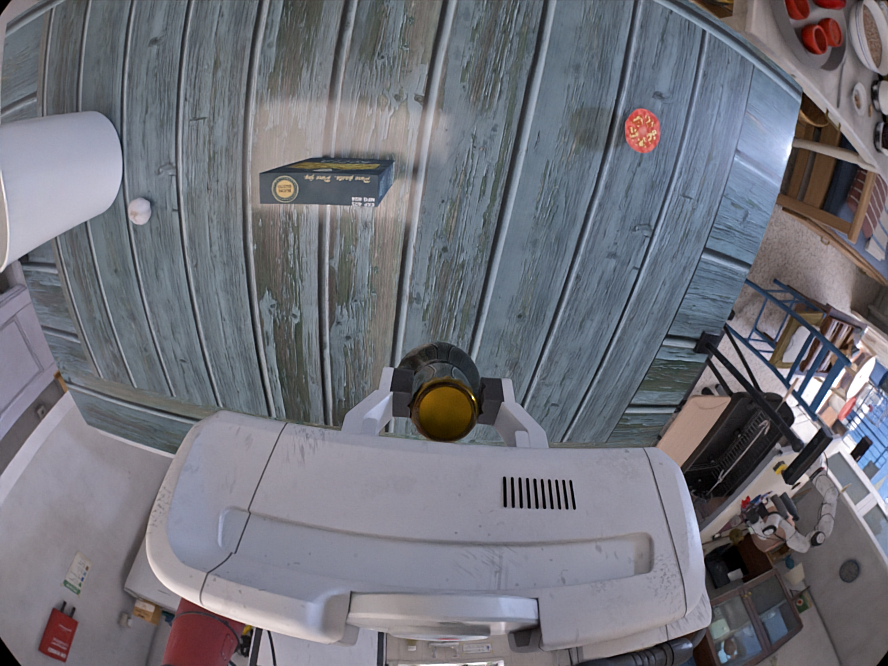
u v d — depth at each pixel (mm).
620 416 827
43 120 241
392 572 86
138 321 609
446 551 93
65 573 702
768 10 361
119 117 388
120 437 828
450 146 494
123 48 320
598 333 687
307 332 650
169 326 622
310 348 669
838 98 433
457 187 528
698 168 510
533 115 472
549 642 70
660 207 551
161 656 1091
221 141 453
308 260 576
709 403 1077
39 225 279
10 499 526
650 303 656
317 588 73
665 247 592
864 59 308
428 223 557
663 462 122
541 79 441
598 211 555
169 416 768
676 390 801
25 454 687
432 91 448
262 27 364
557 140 492
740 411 1173
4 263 233
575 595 81
